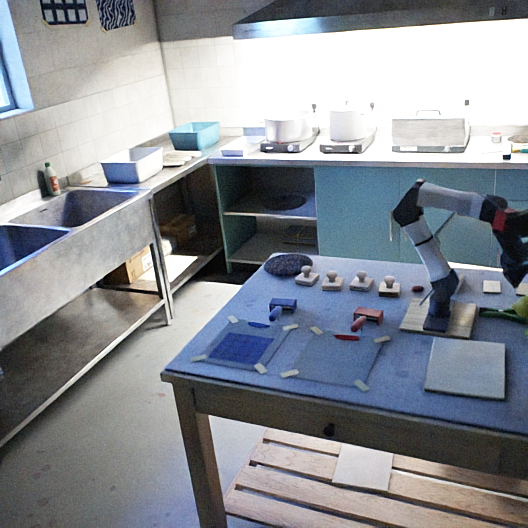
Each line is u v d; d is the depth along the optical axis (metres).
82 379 3.329
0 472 2.700
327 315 1.970
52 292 2.793
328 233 3.942
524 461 1.448
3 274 2.512
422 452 1.538
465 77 3.751
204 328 1.969
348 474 2.144
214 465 1.957
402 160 3.509
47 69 3.485
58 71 3.566
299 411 1.647
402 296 2.039
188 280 4.387
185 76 4.523
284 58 4.161
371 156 3.655
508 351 1.685
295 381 1.653
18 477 2.660
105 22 3.911
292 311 1.981
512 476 1.480
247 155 3.978
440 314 1.839
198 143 4.207
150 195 3.448
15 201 3.325
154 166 3.732
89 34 3.785
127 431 2.881
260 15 3.586
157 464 2.653
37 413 2.788
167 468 2.624
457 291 2.013
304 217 4.020
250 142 4.289
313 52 4.064
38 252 2.697
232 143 4.164
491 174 3.373
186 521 2.344
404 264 2.267
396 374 1.637
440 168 3.472
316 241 4.465
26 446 2.849
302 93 4.215
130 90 4.203
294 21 3.486
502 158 3.335
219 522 2.027
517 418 1.429
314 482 2.141
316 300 2.072
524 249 1.676
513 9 3.026
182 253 4.353
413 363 1.676
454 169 3.443
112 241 3.172
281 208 4.169
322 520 1.983
